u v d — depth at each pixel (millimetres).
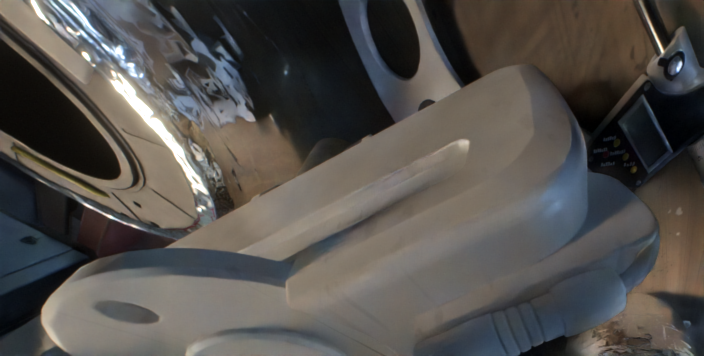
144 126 100
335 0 124
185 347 52
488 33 125
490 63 133
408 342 60
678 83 117
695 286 226
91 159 123
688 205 174
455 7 120
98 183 121
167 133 100
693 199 171
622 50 124
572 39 123
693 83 116
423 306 51
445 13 122
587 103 140
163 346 50
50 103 118
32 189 235
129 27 87
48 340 72
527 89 56
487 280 50
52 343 70
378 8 124
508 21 121
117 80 88
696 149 137
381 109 156
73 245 1526
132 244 275
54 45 83
